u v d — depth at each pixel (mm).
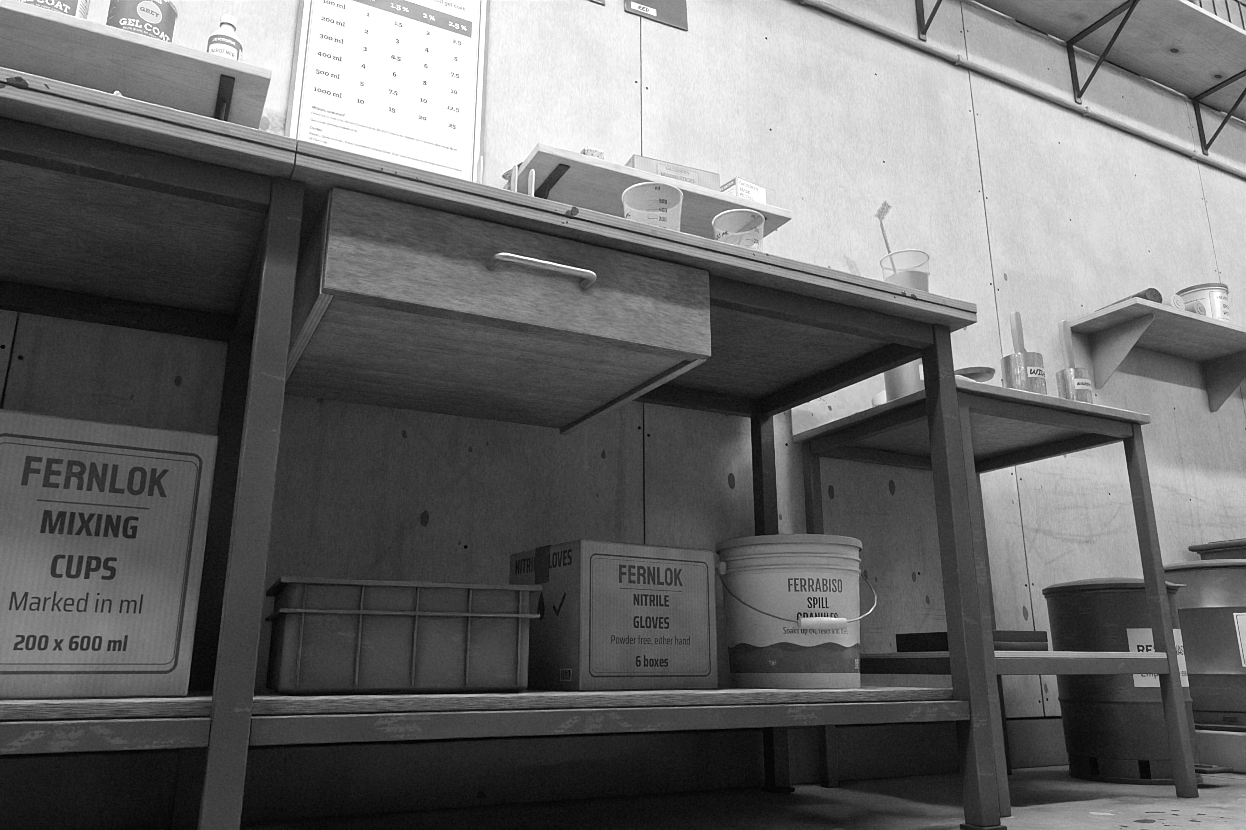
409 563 1782
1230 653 2391
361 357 1441
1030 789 1978
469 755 1751
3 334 1559
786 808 1714
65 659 1063
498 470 1913
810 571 1600
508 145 2115
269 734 1030
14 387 1548
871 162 2677
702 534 2106
